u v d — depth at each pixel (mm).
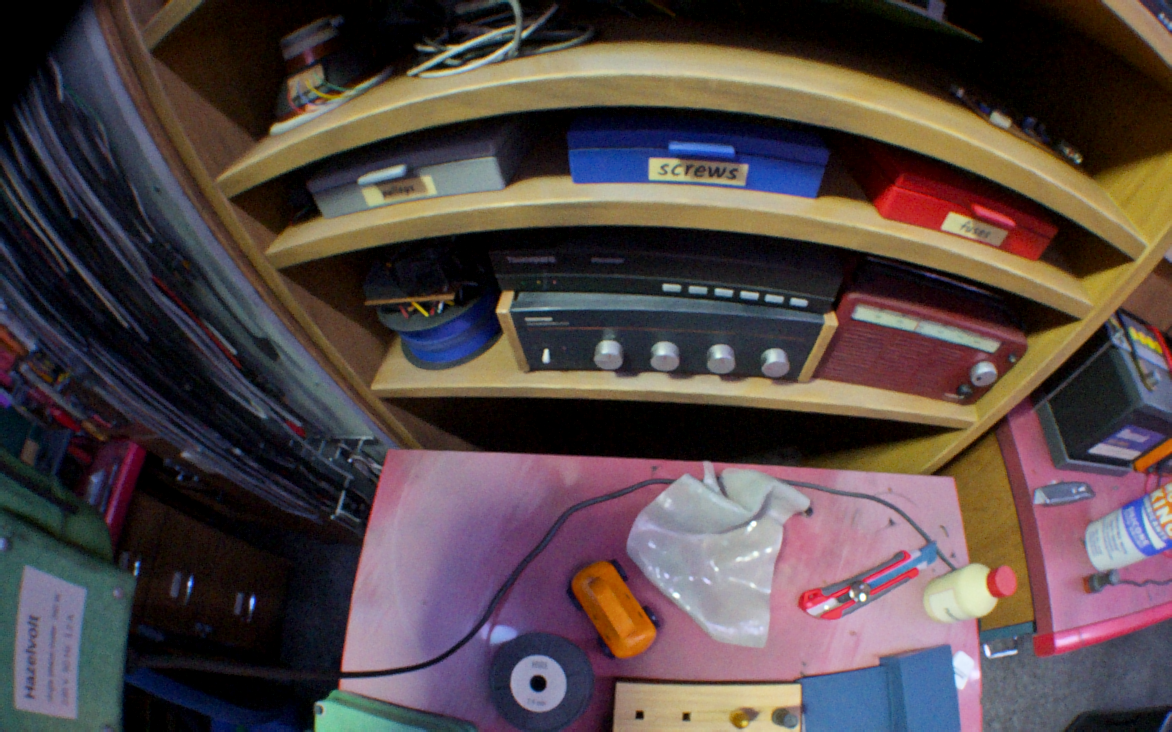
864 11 193
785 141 210
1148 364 328
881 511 491
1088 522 432
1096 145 174
